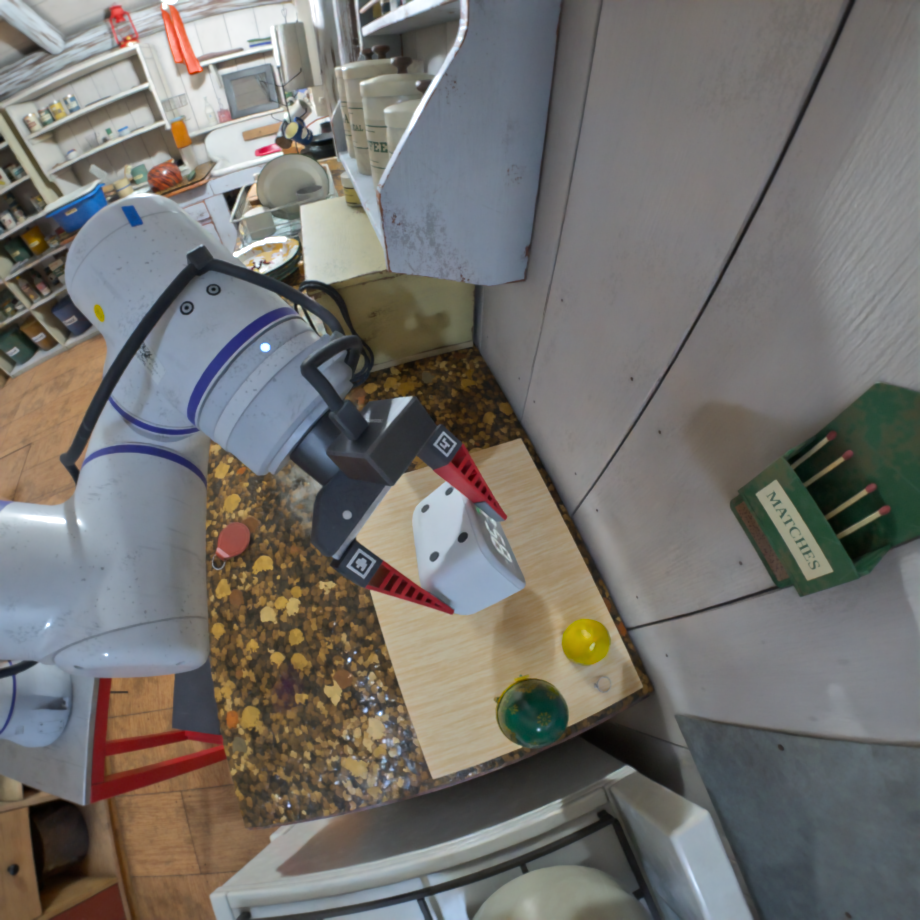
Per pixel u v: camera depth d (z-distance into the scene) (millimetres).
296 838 381
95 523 154
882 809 104
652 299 240
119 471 176
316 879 261
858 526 126
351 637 412
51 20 670
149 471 190
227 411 174
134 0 841
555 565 461
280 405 180
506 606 434
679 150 161
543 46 193
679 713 335
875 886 92
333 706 367
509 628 420
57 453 1595
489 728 357
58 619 120
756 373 177
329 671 389
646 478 317
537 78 216
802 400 152
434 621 423
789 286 138
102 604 135
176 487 203
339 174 1305
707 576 263
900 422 103
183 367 161
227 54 1284
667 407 264
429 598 242
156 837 733
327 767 327
